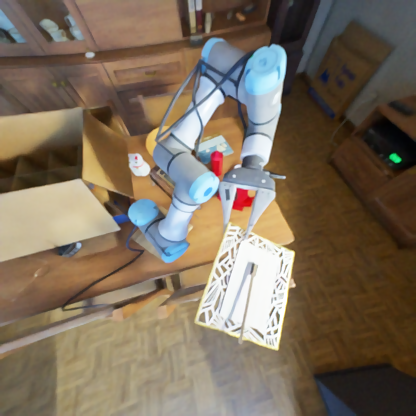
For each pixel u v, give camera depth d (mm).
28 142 681
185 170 348
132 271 653
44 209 509
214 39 330
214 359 1123
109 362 1141
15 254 588
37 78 1445
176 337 1179
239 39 1531
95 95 1603
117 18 1360
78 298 620
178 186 368
